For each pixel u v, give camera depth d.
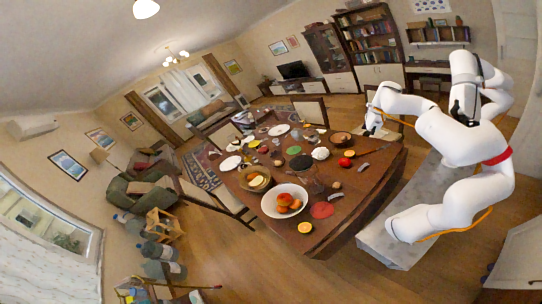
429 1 0.846
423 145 1.424
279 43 3.575
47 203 0.674
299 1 2.128
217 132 1.804
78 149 1.681
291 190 0.795
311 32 2.421
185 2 1.104
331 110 2.921
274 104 4.480
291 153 1.115
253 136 1.478
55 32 0.374
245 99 5.199
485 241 0.429
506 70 0.627
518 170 0.529
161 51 2.472
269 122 1.725
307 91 3.914
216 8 1.614
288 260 1.064
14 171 0.465
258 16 2.756
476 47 0.908
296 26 2.800
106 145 2.654
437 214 0.244
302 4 2.169
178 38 2.258
